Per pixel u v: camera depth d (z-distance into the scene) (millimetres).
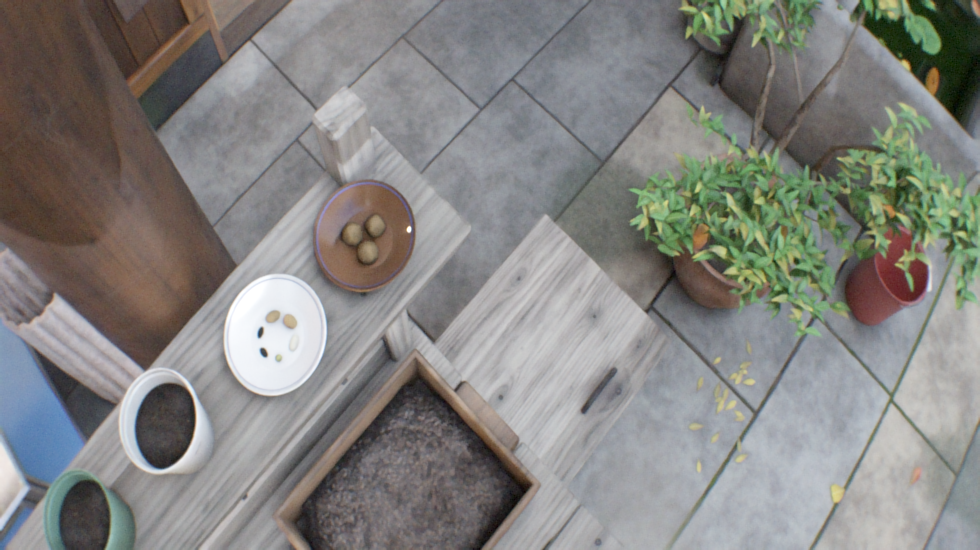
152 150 622
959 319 2307
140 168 592
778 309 1354
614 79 2560
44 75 425
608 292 1637
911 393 2206
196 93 2481
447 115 2479
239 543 1227
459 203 2368
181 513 675
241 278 764
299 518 1237
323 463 1163
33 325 1499
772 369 2220
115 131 538
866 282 2152
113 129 534
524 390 1554
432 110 2483
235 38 2562
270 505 1255
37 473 1762
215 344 737
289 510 1156
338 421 1315
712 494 2081
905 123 1314
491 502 1206
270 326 741
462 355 1574
